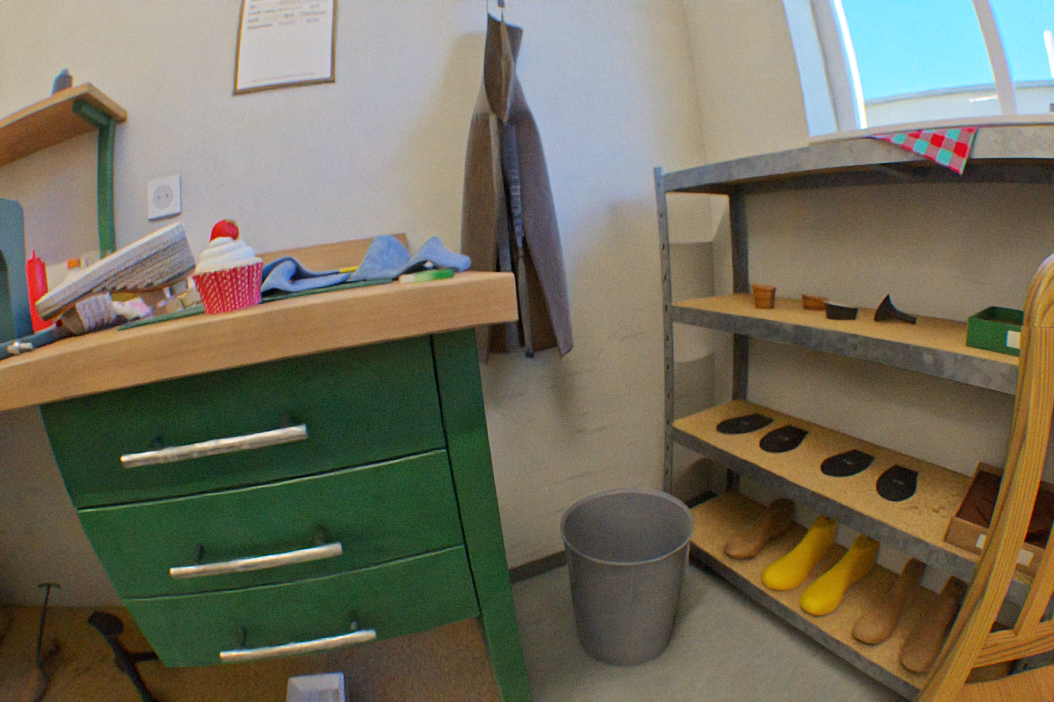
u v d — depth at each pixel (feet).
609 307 3.818
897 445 2.635
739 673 2.470
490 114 2.612
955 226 2.006
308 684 1.928
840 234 2.897
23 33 1.185
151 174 2.156
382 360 1.194
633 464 4.222
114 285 1.280
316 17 2.408
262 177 2.533
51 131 1.503
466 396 1.313
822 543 2.956
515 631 1.539
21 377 0.637
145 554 0.927
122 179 2.052
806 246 3.221
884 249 2.567
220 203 2.435
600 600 2.610
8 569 1.638
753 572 3.082
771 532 3.418
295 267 1.501
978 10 1.504
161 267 1.421
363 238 2.837
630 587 2.501
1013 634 0.663
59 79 1.354
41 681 1.052
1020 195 1.507
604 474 4.092
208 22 2.070
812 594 2.510
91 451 0.832
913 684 1.538
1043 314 0.657
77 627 1.785
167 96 2.080
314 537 1.171
